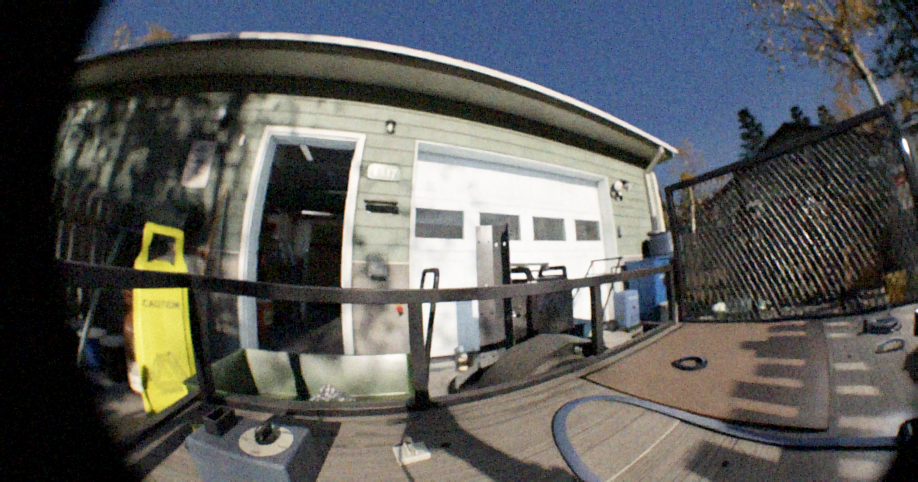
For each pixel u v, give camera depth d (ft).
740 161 2.800
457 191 8.807
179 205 3.163
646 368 2.015
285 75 5.868
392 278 6.549
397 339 6.175
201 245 3.863
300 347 6.206
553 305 5.509
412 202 7.263
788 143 2.108
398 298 1.780
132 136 2.384
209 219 4.134
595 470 0.858
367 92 7.302
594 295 2.738
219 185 4.440
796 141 1.997
